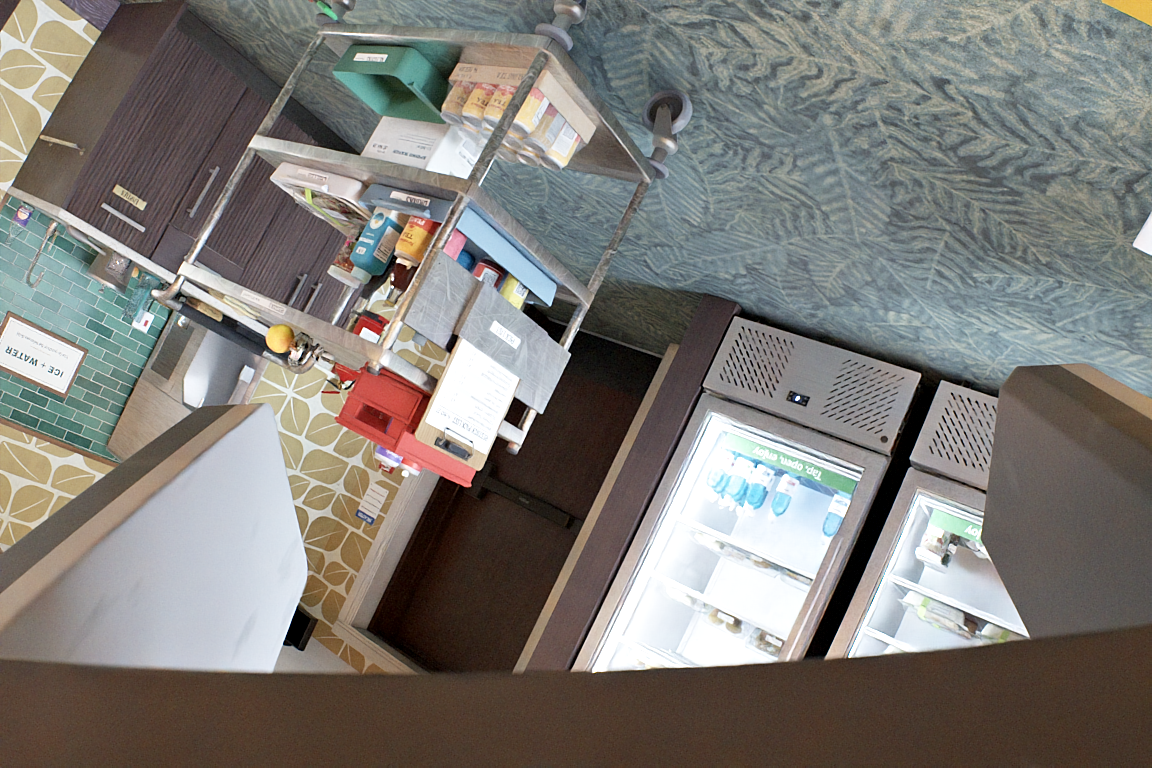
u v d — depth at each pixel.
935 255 2.350
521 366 1.908
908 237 2.331
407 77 1.983
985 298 2.441
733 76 1.988
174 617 0.064
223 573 0.073
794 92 1.933
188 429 0.078
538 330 1.916
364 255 1.878
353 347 1.648
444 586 5.230
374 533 5.155
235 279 3.590
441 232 1.656
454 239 1.793
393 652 4.903
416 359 5.453
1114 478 0.062
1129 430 0.064
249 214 3.547
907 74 1.671
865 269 2.664
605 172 2.189
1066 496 0.070
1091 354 2.420
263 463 0.084
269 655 0.081
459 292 1.715
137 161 3.075
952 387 3.055
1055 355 2.554
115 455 3.839
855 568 3.204
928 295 2.616
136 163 3.074
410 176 1.743
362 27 2.021
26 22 3.041
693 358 3.554
